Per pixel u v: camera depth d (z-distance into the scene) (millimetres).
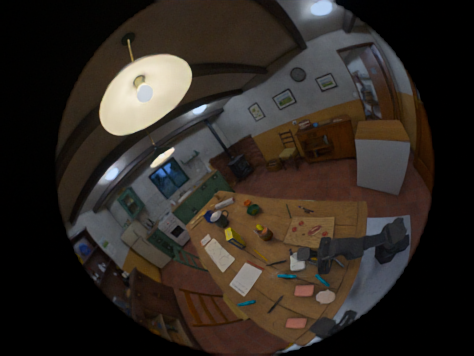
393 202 366
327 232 415
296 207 737
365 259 183
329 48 616
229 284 422
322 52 766
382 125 497
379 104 872
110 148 640
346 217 407
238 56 935
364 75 866
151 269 1163
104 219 821
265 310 194
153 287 540
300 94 1644
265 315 163
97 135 320
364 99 1441
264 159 3482
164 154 1097
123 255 724
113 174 943
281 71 1509
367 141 642
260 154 3440
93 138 276
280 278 353
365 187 886
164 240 1770
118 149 772
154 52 266
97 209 660
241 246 657
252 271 466
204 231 1089
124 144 838
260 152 3388
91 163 358
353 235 296
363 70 805
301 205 722
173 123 1801
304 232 516
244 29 441
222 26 335
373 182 731
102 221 715
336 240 180
